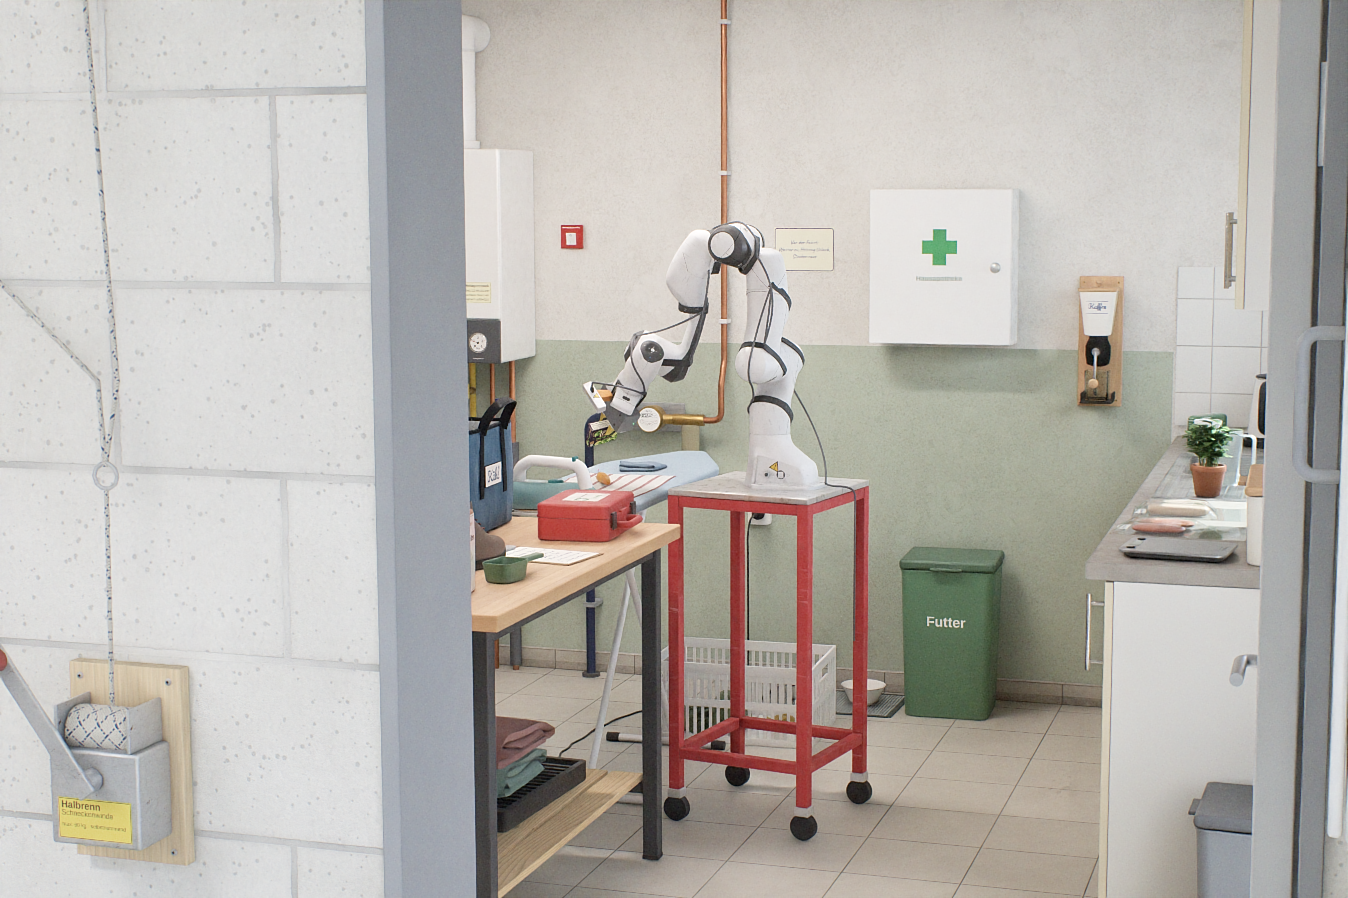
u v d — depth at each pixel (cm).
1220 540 471.9
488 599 433.1
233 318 220.2
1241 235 427.8
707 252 560.2
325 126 214.2
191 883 230.4
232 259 219.4
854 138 692.8
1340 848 191.5
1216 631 438.9
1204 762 443.1
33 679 233.6
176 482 224.8
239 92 216.8
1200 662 440.8
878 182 692.1
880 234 677.6
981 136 679.8
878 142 690.5
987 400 689.6
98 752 222.2
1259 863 214.4
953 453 695.3
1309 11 202.9
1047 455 685.7
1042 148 674.2
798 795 548.4
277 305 218.4
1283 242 206.2
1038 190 676.2
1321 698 189.6
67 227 225.1
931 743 646.0
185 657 227.1
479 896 429.9
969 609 668.2
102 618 229.8
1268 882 214.3
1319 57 203.1
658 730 531.1
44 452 229.5
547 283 732.8
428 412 223.4
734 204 708.3
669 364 570.5
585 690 716.4
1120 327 671.7
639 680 730.6
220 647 225.6
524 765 511.0
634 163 717.5
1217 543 456.0
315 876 225.4
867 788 580.3
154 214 221.6
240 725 226.0
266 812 226.3
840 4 688.8
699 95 707.4
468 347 709.0
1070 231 674.7
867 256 696.3
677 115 710.7
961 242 669.8
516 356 719.3
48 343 227.6
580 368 732.7
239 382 220.9
